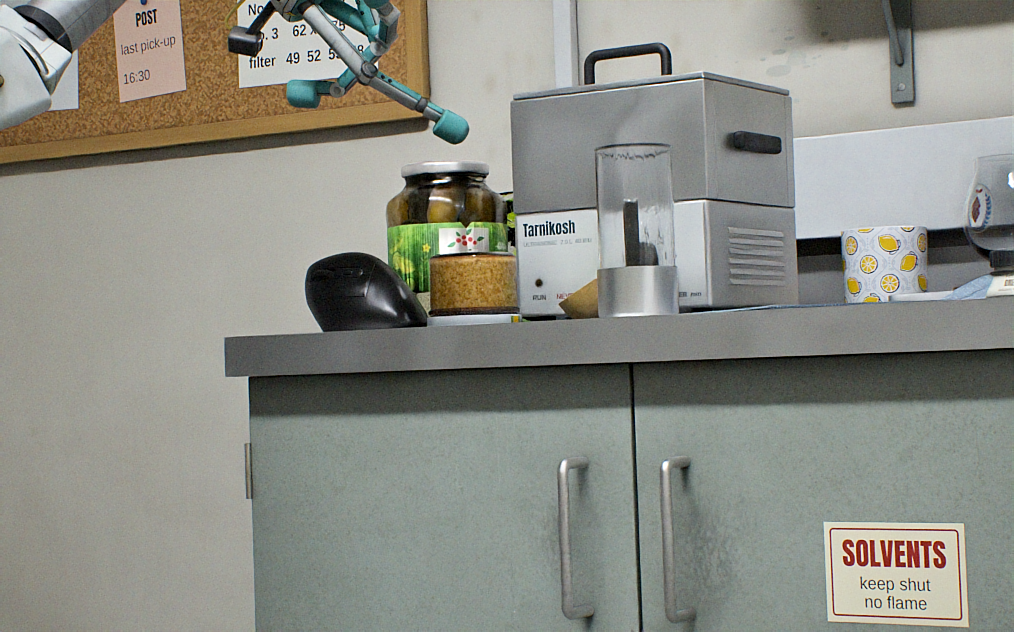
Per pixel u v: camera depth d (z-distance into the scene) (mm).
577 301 1865
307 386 1899
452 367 1789
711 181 1863
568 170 1933
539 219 1948
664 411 1706
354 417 1871
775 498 1653
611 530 1732
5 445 2875
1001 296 1604
